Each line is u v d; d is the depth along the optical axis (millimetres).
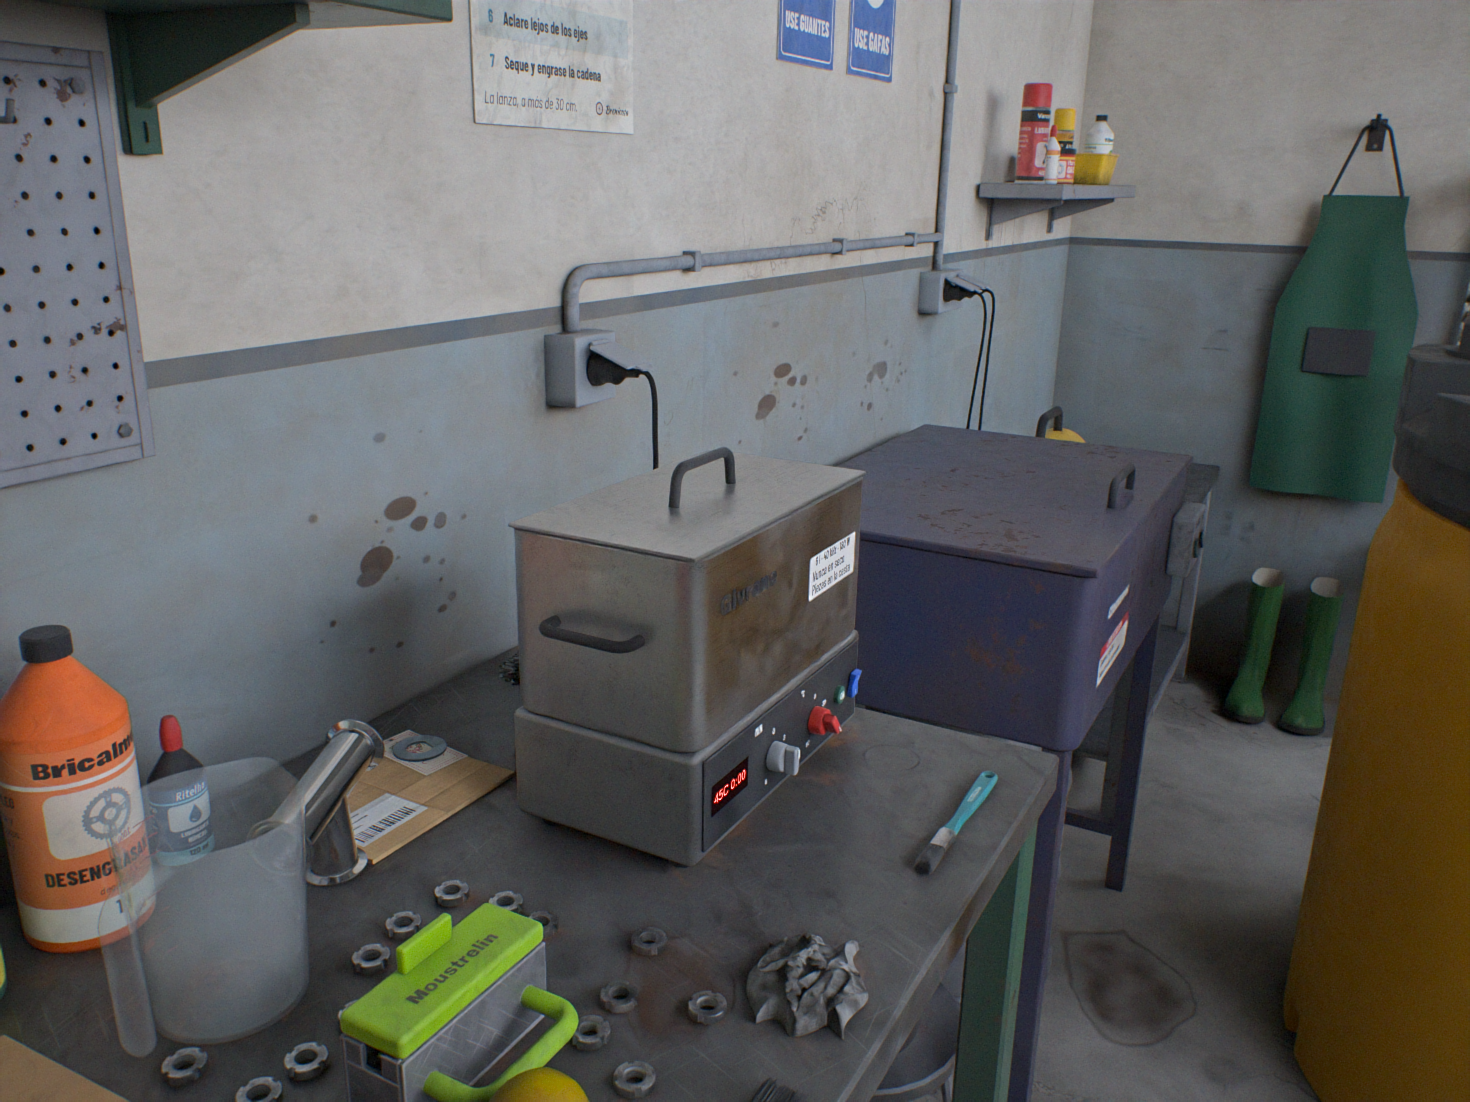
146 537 975
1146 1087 1961
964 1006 1241
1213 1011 2144
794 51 1812
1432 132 3006
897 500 1887
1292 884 2540
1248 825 2771
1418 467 1715
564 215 1388
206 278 985
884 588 1733
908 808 1074
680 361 1671
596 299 1471
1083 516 1818
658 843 960
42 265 846
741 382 1842
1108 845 2674
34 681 812
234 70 976
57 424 875
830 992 809
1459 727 1619
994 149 2747
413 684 1290
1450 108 2976
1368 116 3063
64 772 811
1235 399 3391
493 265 1294
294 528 1110
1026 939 1777
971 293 2447
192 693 1040
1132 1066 2007
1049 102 2600
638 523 958
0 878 912
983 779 1110
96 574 941
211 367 1003
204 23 838
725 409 1811
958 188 2574
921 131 2331
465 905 919
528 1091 651
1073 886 2516
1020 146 2638
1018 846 1074
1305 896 2064
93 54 854
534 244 1349
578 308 1411
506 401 1351
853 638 1184
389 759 1133
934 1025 1596
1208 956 2297
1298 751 3139
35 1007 799
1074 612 1605
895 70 2170
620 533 930
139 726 998
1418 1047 1726
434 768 1116
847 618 1159
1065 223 3427
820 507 1056
